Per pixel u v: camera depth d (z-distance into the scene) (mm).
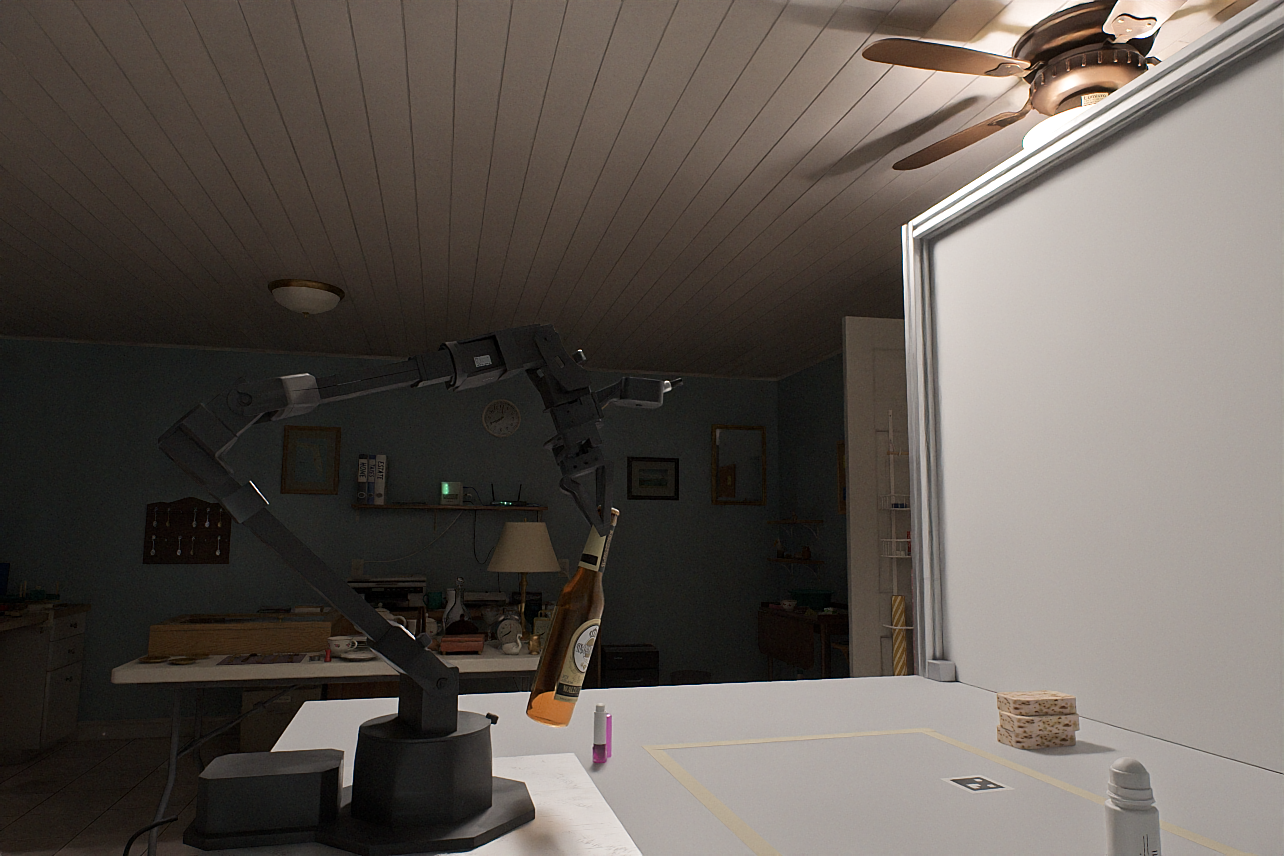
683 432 5687
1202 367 1118
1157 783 952
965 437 1605
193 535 4870
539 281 3651
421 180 2606
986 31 1813
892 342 3312
